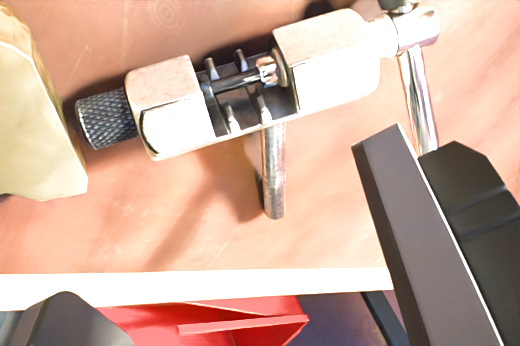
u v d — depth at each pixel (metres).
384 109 0.156
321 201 0.184
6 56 0.082
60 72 0.105
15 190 0.105
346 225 0.205
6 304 0.158
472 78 0.160
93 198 0.138
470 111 0.174
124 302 0.184
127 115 0.100
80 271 0.161
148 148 0.102
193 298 0.202
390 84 0.148
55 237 0.144
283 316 0.550
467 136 0.186
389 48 0.109
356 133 0.160
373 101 0.151
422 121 0.116
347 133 0.158
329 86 0.105
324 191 0.179
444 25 0.137
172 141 0.102
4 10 0.087
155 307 0.648
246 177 0.156
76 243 0.150
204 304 0.507
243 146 0.144
